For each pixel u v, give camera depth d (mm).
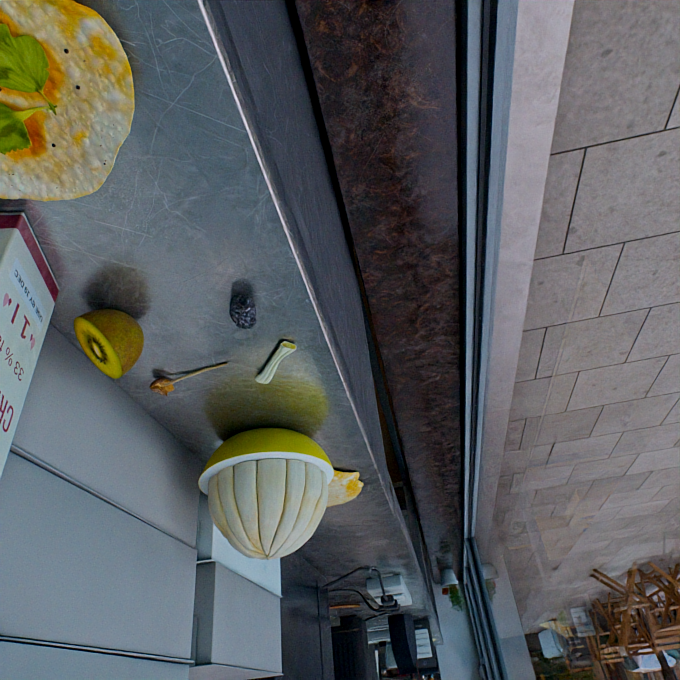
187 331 418
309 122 707
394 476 3093
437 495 2376
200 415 532
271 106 379
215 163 296
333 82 773
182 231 334
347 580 1412
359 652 1848
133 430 483
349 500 760
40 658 317
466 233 1003
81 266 349
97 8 226
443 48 748
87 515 392
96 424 427
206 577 594
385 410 2001
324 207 685
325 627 1188
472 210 955
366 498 791
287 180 389
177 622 488
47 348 384
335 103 800
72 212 313
